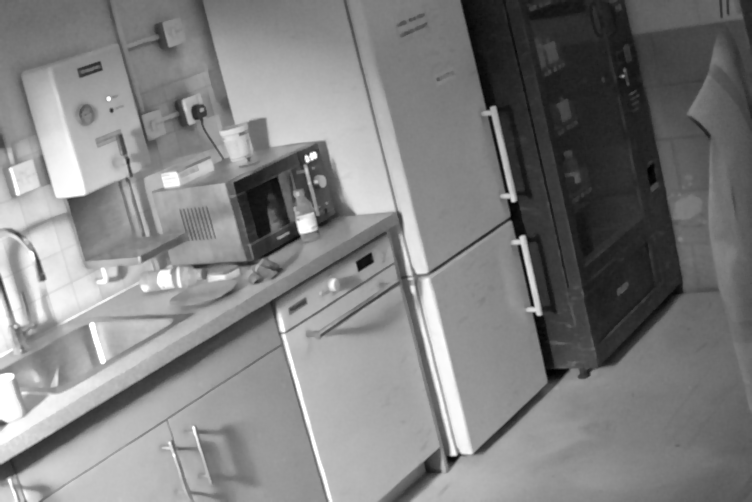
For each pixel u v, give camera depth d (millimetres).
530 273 4560
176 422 3287
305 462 3699
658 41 5113
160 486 3224
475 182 4399
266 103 4257
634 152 5079
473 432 4296
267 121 4281
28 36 3683
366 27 3945
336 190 4219
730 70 2058
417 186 4111
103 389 3039
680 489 3742
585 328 4677
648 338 5030
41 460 2915
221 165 4140
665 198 5306
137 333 3560
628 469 3967
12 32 3634
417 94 4144
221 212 3846
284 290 3610
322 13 4013
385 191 4113
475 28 4509
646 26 5119
